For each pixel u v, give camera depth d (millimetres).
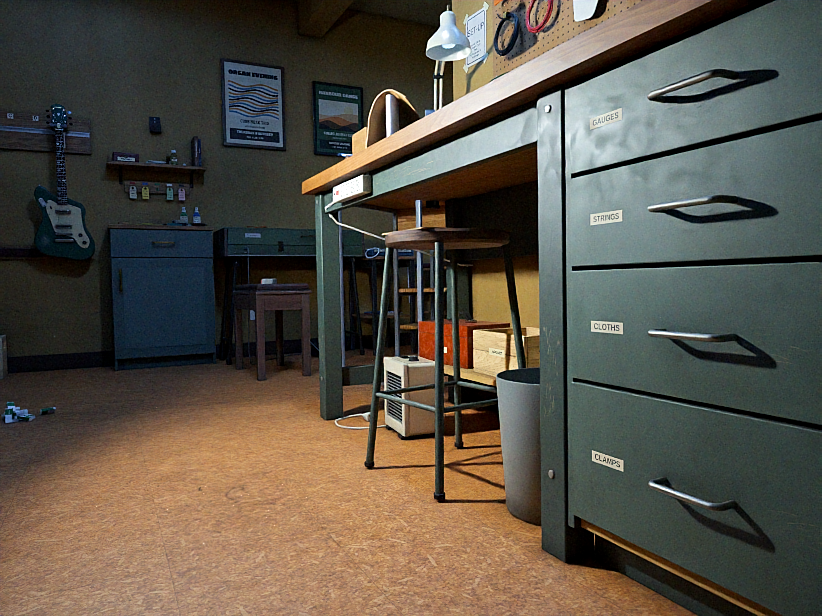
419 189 2245
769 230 743
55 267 3834
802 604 724
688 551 865
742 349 780
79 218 3747
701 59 818
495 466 1680
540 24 2013
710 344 821
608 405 993
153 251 3806
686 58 839
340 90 4641
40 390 3081
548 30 2043
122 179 3993
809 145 698
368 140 1878
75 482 1609
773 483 750
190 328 3917
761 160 749
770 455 752
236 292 3626
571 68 986
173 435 2098
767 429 754
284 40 4451
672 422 881
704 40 813
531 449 1257
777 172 732
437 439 1423
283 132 4449
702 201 781
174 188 4124
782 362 735
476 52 2469
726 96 787
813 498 708
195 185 4200
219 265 4288
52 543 1226
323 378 2288
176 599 998
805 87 699
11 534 1275
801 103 704
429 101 5010
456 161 1409
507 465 1323
